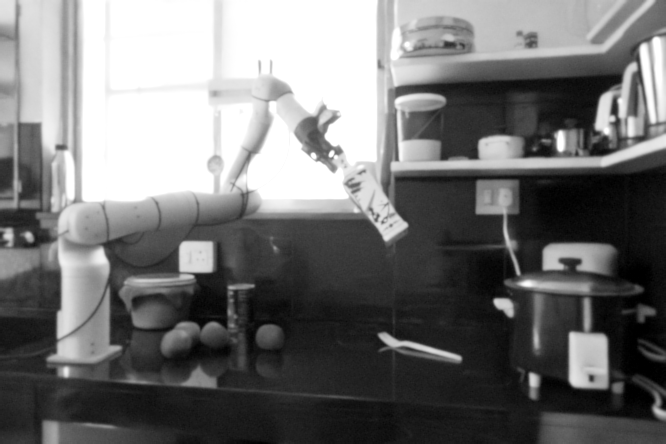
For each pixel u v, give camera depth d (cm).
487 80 132.8
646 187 116.4
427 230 135.6
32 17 161.3
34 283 160.7
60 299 158.8
